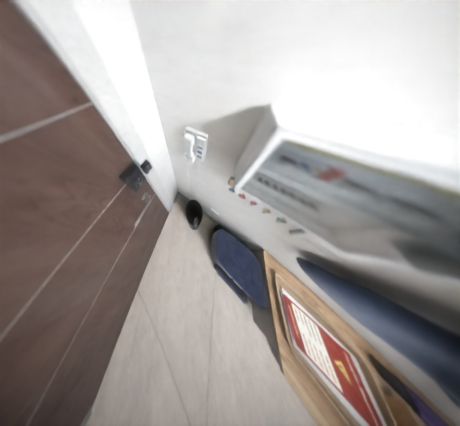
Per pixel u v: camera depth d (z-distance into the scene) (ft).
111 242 1.680
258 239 2.548
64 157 0.895
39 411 1.479
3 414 1.173
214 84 1.020
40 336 1.204
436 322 1.223
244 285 2.350
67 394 1.794
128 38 1.100
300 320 2.146
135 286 2.964
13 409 1.229
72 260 1.223
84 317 1.637
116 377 2.601
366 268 1.295
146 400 2.479
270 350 2.659
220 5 0.700
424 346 1.168
